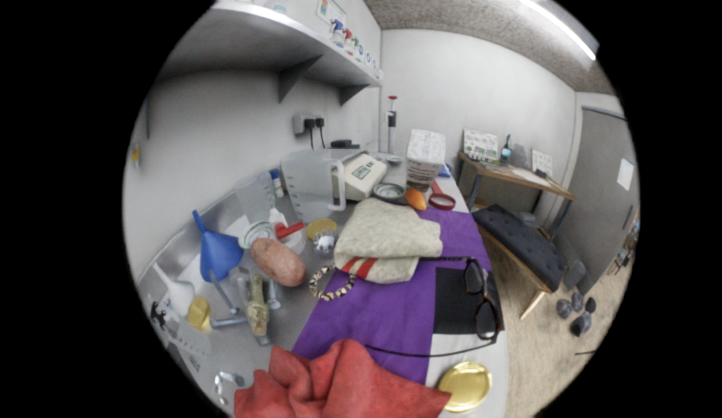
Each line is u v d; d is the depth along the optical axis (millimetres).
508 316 717
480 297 176
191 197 171
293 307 163
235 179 307
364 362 101
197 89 98
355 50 539
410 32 979
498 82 1020
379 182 546
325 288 197
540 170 1094
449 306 172
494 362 84
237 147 291
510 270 1100
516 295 853
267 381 50
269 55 200
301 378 65
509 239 859
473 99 1232
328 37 457
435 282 210
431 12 595
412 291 199
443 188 519
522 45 505
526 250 745
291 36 156
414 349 125
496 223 1030
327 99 658
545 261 619
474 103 1251
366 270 203
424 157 262
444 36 915
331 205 343
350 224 273
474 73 1068
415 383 82
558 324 403
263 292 170
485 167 1020
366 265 208
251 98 279
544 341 368
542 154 1170
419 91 1356
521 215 1498
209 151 204
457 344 122
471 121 1363
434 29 883
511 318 692
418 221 301
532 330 518
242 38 83
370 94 1219
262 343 94
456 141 1526
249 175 356
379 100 1506
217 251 172
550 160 1137
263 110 340
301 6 200
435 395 64
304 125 499
